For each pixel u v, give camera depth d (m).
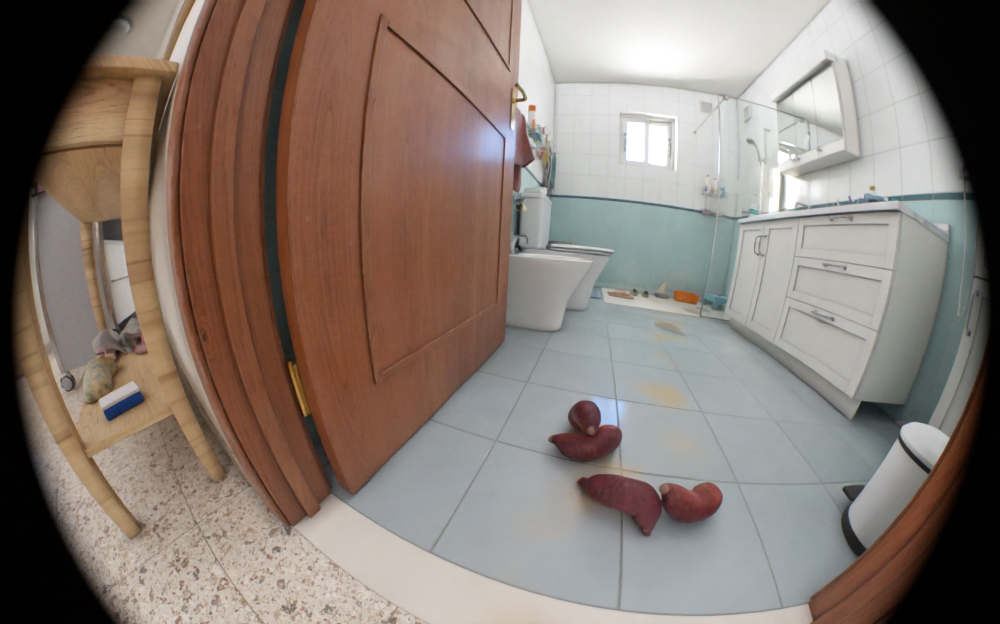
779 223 1.003
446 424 0.637
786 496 0.325
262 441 0.268
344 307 0.355
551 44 1.696
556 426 0.648
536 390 0.816
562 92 2.393
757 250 1.249
